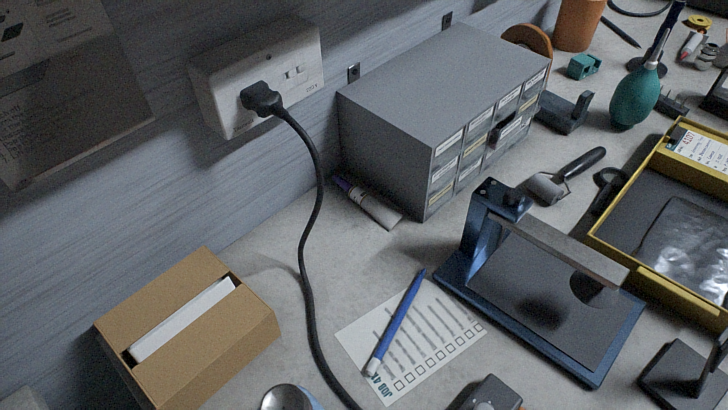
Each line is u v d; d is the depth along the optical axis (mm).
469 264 520
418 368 454
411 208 576
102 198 410
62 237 402
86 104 356
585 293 433
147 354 415
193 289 461
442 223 576
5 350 420
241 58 397
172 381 400
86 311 464
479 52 607
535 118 710
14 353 429
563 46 832
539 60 592
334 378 443
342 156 630
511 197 439
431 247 552
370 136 555
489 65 586
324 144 596
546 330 464
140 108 390
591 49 840
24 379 453
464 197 604
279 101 408
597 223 525
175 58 389
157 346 420
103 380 534
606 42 855
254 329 435
